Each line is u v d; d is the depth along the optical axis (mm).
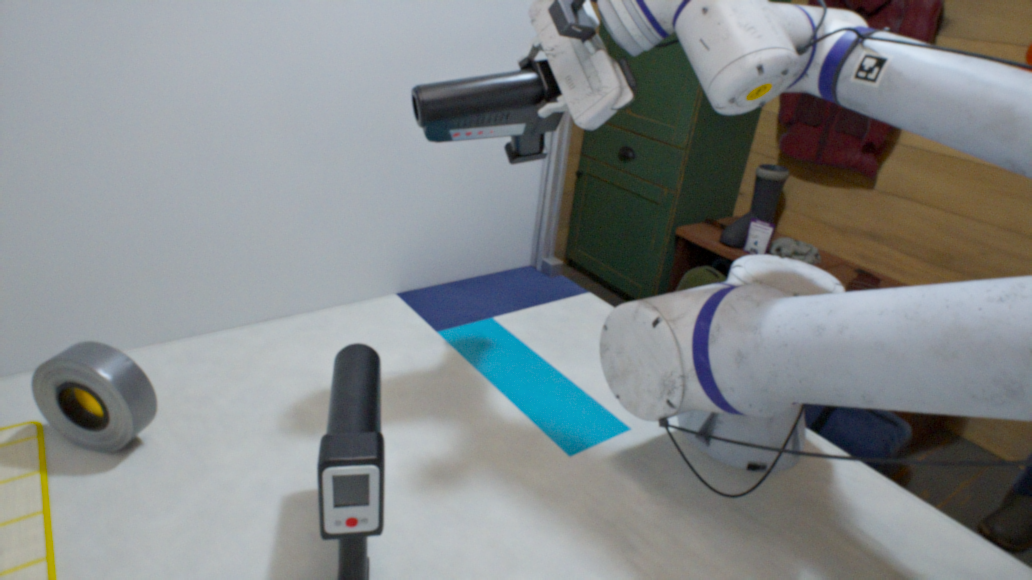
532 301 1373
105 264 988
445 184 1300
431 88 821
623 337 822
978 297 509
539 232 1496
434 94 818
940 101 625
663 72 2554
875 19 2183
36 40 828
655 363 776
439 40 1160
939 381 522
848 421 1914
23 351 971
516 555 763
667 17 748
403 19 1104
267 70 1009
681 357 744
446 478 867
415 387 1048
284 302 1196
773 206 2529
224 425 919
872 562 809
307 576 709
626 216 2870
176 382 997
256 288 1152
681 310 770
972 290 520
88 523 744
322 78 1065
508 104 852
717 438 710
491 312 1309
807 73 735
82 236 953
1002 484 2071
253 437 902
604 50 840
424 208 1294
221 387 997
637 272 2875
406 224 1285
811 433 1044
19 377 970
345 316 1235
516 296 1387
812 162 2456
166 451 861
